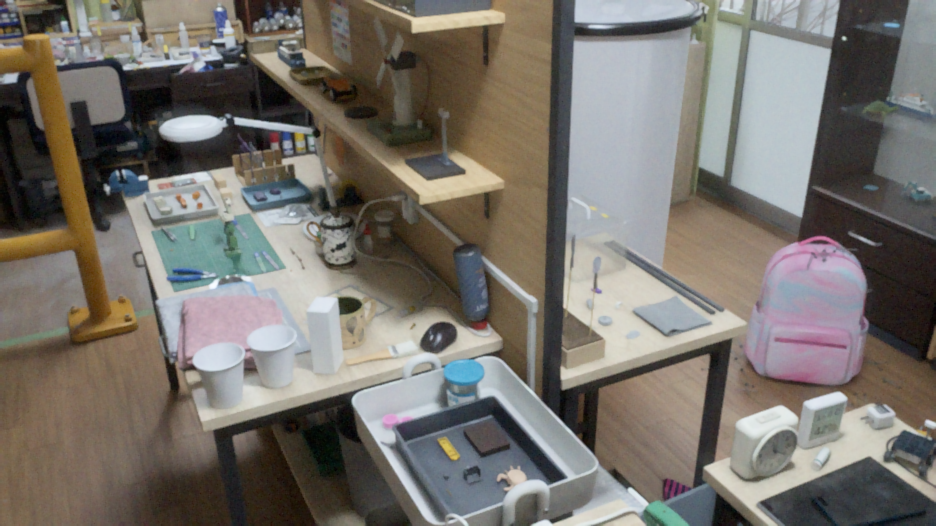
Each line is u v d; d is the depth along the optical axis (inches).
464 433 59.99
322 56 96.82
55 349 121.27
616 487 80.50
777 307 107.52
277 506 91.83
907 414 104.68
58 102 111.86
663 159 101.08
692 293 73.74
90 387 112.60
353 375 63.47
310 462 86.15
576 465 55.99
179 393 111.06
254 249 83.30
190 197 95.76
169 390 111.70
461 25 55.40
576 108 95.18
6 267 145.26
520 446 58.83
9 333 125.46
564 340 64.08
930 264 109.34
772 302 107.39
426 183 61.57
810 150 145.68
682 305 71.76
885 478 51.96
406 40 73.00
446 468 57.09
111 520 90.31
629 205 100.93
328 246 78.08
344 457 76.93
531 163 57.52
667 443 100.37
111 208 168.25
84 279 122.61
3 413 107.71
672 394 109.19
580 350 63.55
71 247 119.76
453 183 61.48
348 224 77.67
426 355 62.33
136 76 157.21
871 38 117.83
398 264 80.03
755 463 51.34
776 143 152.39
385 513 66.26
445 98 68.16
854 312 105.26
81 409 108.22
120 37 166.35
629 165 98.39
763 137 154.94
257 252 82.43
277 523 89.53
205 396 61.34
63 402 109.65
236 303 67.72
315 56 98.83
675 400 108.01
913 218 114.08
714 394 72.24
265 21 180.42
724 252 146.23
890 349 117.93
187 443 101.74
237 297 68.33
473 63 62.26
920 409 105.55
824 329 106.50
